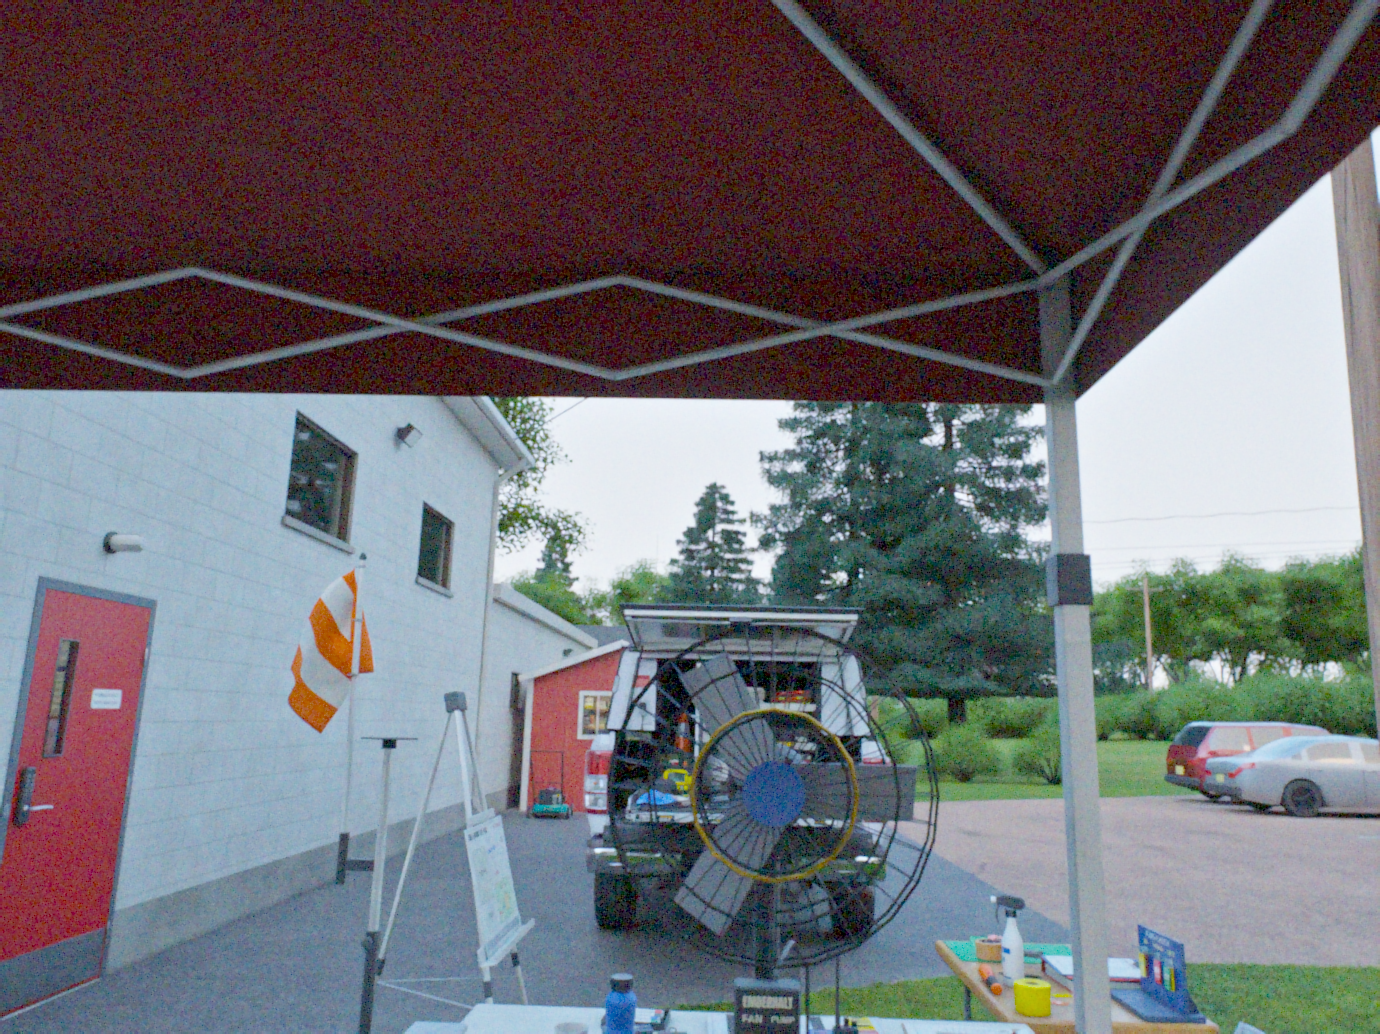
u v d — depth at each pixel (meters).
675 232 1.619
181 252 1.704
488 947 3.160
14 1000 4.879
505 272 1.723
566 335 1.695
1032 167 1.434
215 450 6.718
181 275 1.676
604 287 1.711
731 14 1.276
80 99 1.396
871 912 6.912
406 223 1.617
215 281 1.738
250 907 7.332
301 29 1.287
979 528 29.594
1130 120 1.274
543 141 1.451
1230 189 1.123
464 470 13.011
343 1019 4.940
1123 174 1.384
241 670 7.133
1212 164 1.167
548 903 8.112
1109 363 1.476
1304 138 0.978
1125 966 3.141
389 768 2.650
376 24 1.280
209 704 6.700
